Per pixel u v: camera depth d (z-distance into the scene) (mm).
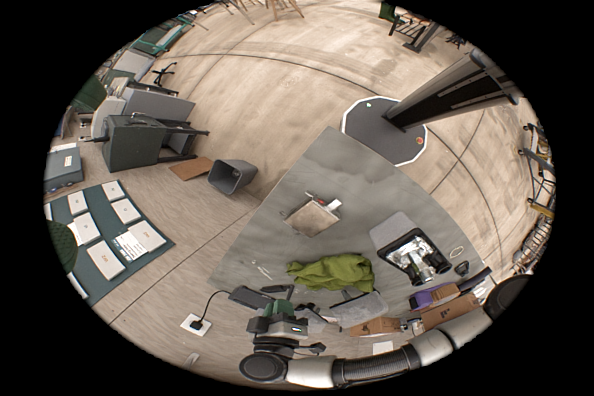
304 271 192
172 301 239
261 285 303
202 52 705
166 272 332
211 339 163
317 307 318
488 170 683
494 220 786
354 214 184
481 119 526
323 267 198
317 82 802
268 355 56
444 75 126
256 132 1036
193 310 253
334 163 166
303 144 1011
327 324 407
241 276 303
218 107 998
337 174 170
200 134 1025
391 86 696
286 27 498
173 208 632
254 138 1057
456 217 935
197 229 626
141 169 661
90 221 188
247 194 1212
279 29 522
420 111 359
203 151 1182
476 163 717
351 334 287
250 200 1155
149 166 738
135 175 588
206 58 756
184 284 337
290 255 233
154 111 681
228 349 144
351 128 684
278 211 204
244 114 993
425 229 171
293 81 825
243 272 291
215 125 1068
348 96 810
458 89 131
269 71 805
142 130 497
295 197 191
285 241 222
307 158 170
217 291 371
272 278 277
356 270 181
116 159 431
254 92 905
